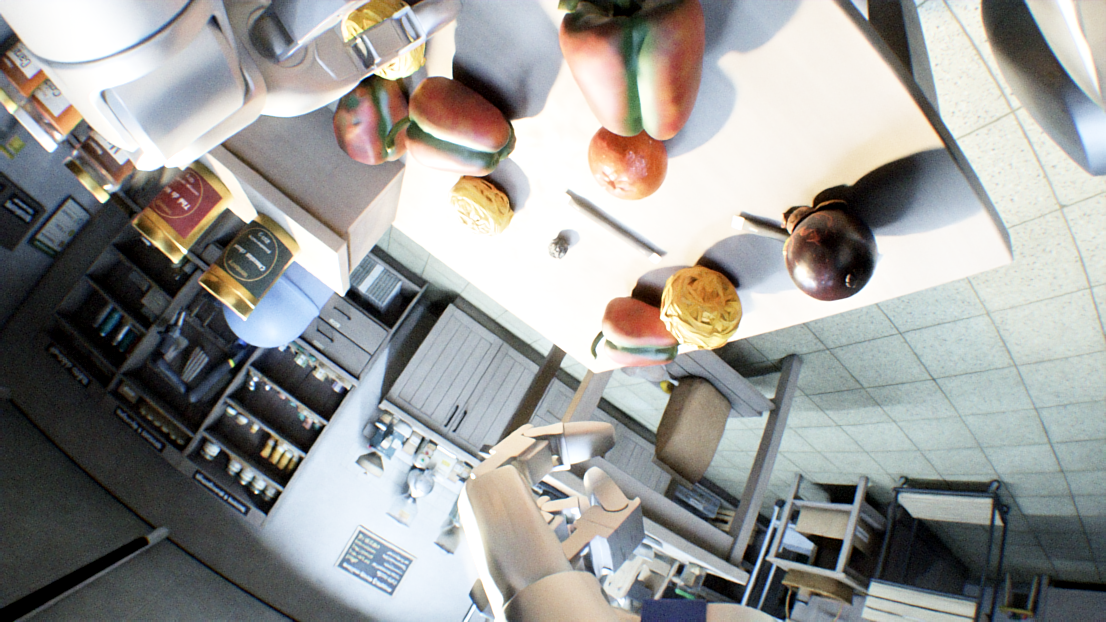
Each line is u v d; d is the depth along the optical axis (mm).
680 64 195
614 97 216
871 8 439
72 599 1215
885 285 296
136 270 2406
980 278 943
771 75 226
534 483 251
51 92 359
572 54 204
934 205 226
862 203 257
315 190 456
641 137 278
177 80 107
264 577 2507
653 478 3219
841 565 1971
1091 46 69
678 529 1283
